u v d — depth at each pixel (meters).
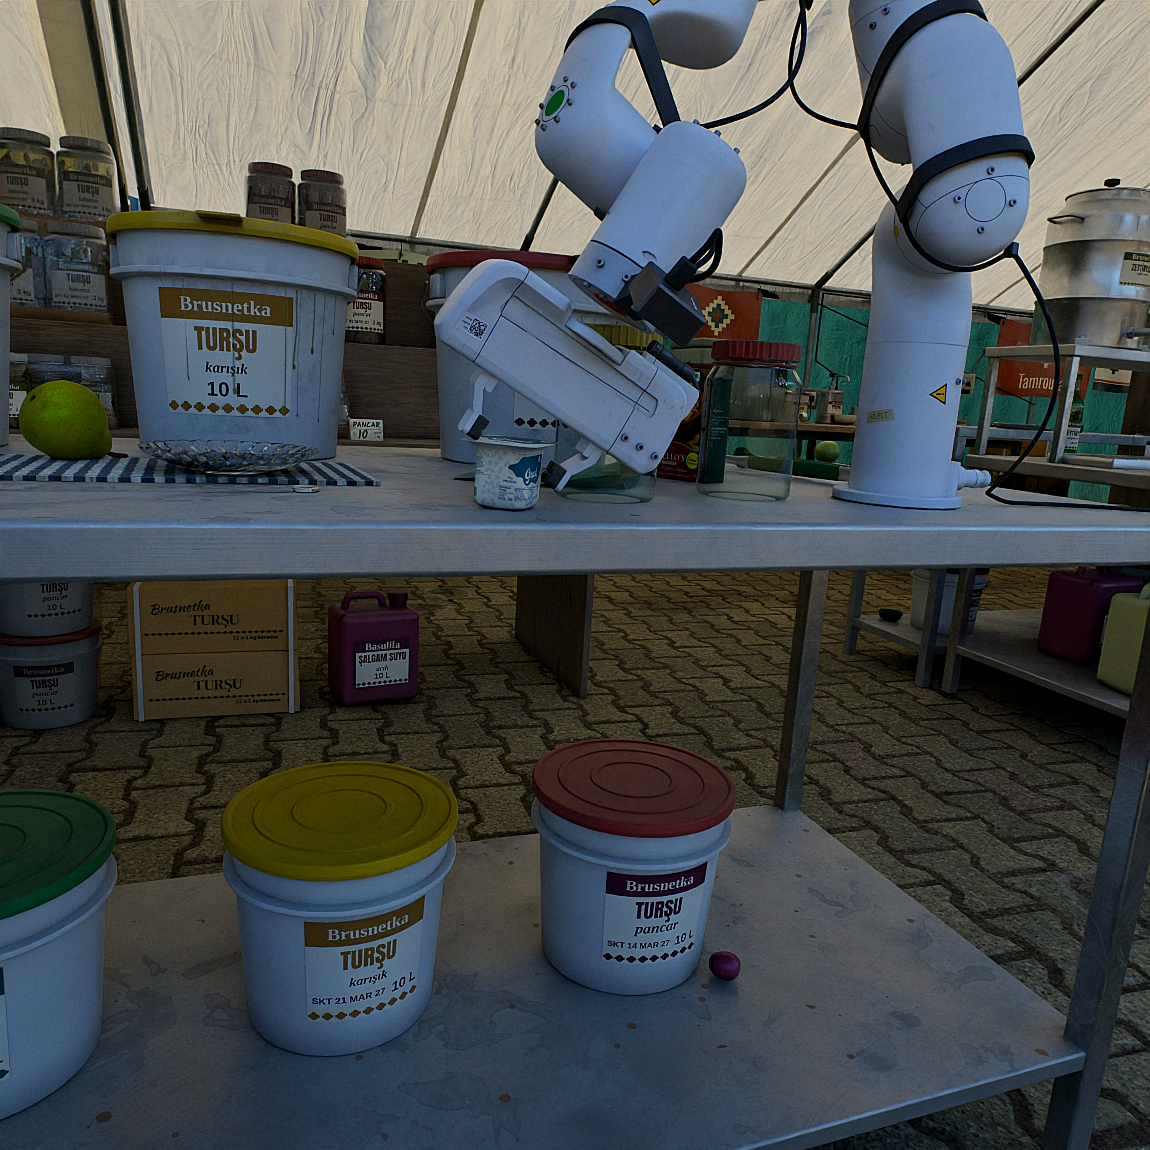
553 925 1.101
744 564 0.688
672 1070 0.956
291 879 0.886
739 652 3.239
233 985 1.048
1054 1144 1.063
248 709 2.360
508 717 2.459
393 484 0.797
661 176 0.609
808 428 4.926
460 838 1.783
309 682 2.646
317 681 2.659
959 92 0.724
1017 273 5.913
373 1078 0.921
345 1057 0.947
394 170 4.284
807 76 4.037
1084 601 2.633
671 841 1.018
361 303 2.437
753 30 3.786
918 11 0.734
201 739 2.189
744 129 4.309
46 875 0.834
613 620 3.594
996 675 3.142
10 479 0.668
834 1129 0.900
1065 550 0.804
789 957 1.165
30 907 0.802
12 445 0.949
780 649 3.313
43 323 2.136
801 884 1.345
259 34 3.526
